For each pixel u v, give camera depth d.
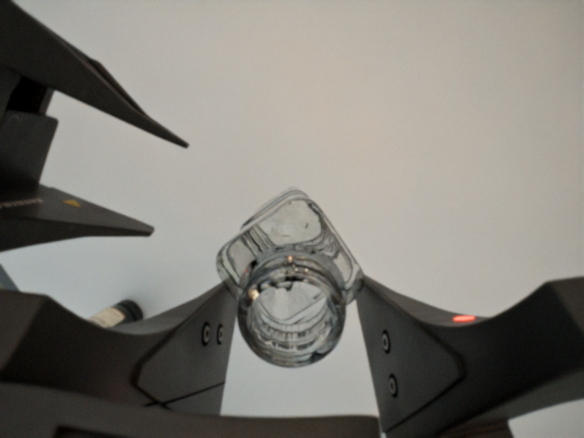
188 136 0.355
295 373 0.366
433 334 0.065
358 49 0.337
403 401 0.079
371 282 0.119
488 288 0.344
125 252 0.370
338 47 0.338
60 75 0.094
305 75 0.343
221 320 0.114
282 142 0.349
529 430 0.352
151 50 0.352
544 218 0.333
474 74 0.328
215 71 0.349
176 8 0.346
